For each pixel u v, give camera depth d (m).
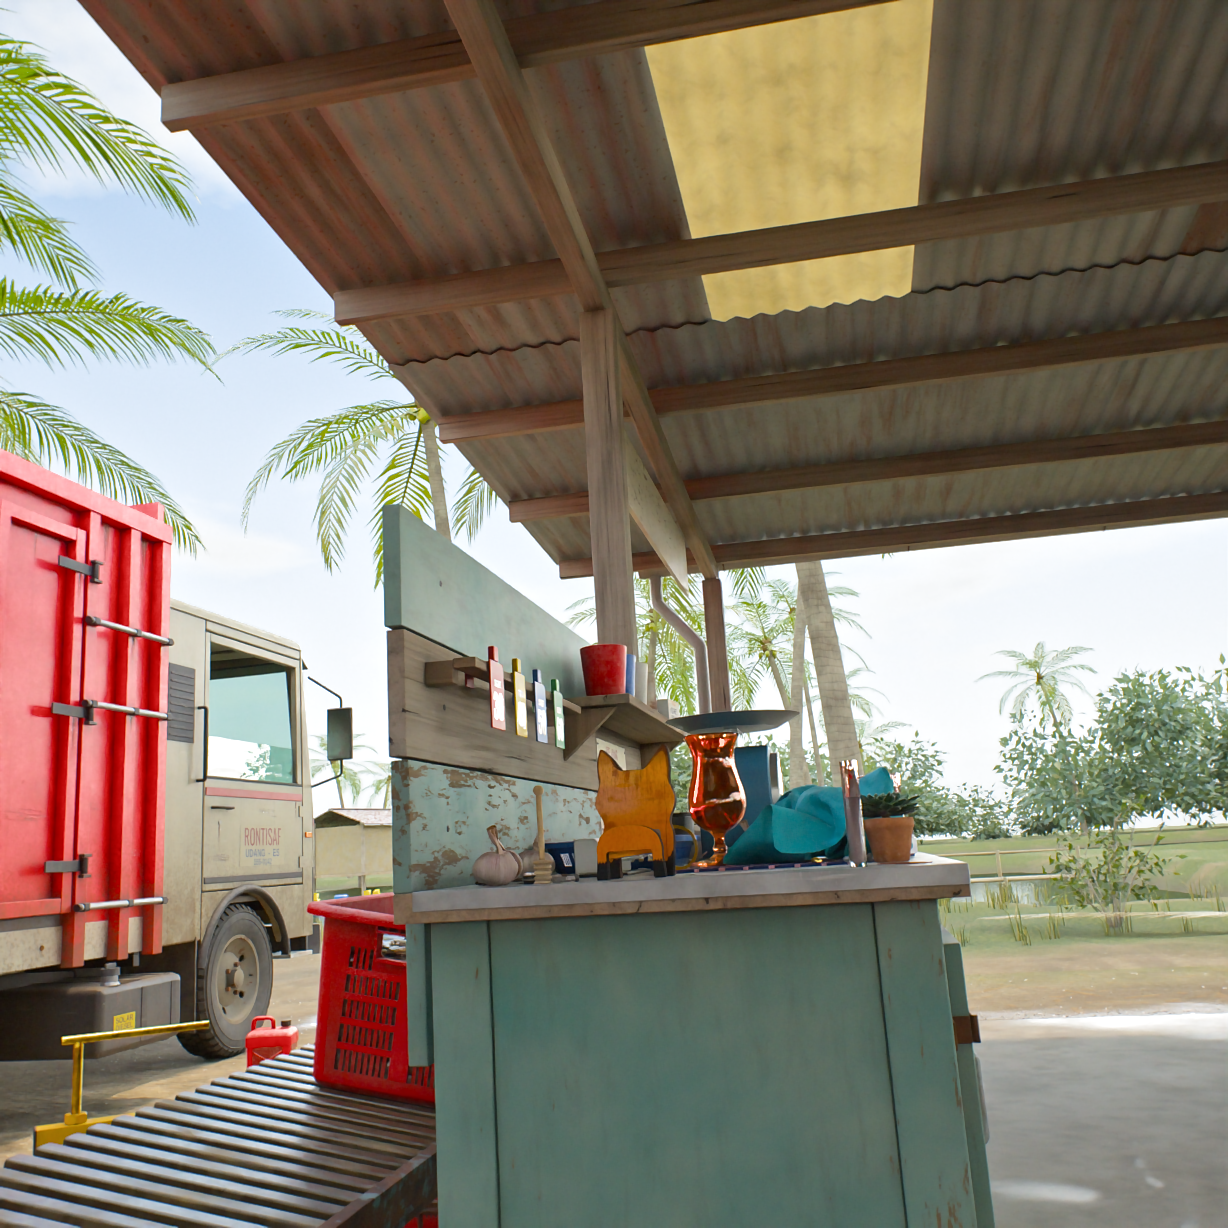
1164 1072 3.972
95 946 4.394
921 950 1.201
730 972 1.239
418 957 1.363
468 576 1.602
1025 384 4.230
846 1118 1.187
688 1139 1.212
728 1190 1.194
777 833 1.429
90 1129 1.708
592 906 1.237
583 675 2.127
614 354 3.172
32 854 4.106
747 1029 1.223
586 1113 1.237
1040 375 4.185
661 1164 1.212
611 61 2.607
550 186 2.678
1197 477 5.254
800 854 1.456
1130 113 2.836
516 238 3.252
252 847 5.780
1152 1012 5.221
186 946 5.202
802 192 3.113
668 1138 1.216
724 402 4.063
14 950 3.973
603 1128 1.231
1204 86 2.757
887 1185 1.167
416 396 4.152
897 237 3.122
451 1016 1.282
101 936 4.434
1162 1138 3.153
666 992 1.247
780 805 1.524
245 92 2.533
